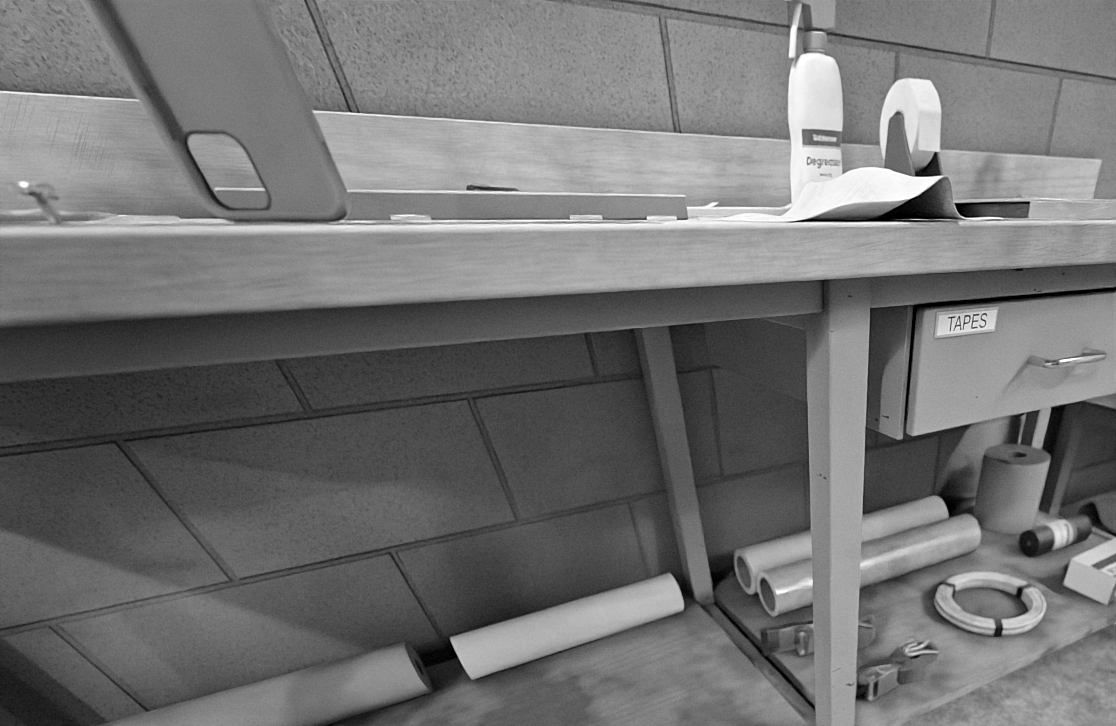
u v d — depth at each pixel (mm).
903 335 617
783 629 1129
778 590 1196
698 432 1185
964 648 1175
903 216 578
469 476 1008
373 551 994
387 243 323
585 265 376
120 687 913
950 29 1018
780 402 1245
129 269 281
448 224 361
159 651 914
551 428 1035
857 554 729
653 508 1226
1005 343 674
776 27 889
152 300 290
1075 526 1485
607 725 997
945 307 604
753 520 1381
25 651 831
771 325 826
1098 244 597
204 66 305
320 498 914
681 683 1086
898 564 1335
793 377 829
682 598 1326
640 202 574
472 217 514
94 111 612
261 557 916
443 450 966
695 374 1117
